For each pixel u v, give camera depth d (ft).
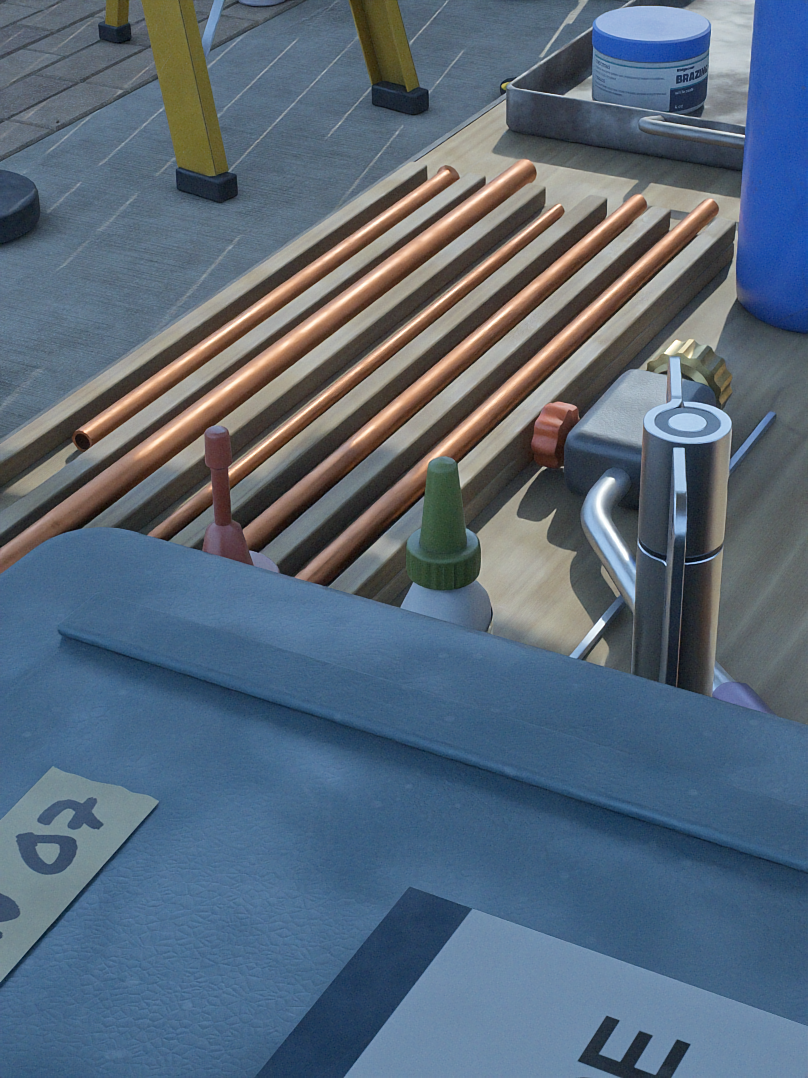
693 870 1.094
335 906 1.075
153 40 9.620
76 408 2.622
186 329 2.813
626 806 1.128
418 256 3.011
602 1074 0.970
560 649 2.252
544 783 1.149
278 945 1.051
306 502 2.438
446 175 3.288
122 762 1.183
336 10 12.241
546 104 3.541
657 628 1.796
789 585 2.353
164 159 10.217
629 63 3.571
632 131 3.485
